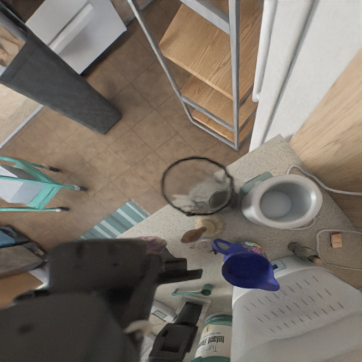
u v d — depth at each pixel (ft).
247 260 1.066
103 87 3.301
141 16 1.541
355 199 0.793
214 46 1.853
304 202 0.667
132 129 3.515
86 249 0.272
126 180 3.857
